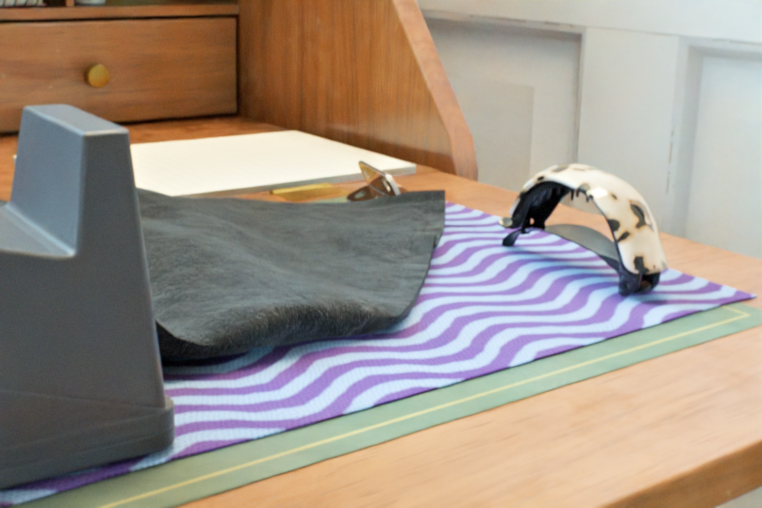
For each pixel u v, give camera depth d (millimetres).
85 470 311
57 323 296
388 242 516
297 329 397
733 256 544
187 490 304
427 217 570
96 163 299
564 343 418
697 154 836
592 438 342
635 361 405
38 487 301
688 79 823
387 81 758
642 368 399
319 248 516
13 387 291
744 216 804
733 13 781
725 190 815
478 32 994
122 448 312
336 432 341
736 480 340
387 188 597
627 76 861
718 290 487
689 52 818
